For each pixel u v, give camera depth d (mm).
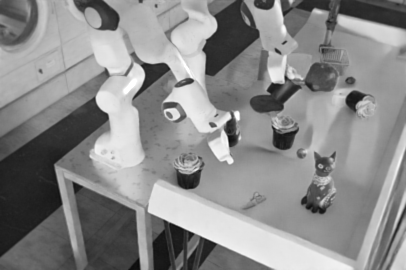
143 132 2088
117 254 2559
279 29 1562
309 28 2879
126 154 1879
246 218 1571
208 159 1914
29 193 2885
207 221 1638
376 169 1902
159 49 1509
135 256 2553
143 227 1839
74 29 3519
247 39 4557
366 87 2380
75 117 3496
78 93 3741
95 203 2841
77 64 3716
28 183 2951
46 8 3159
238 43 4487
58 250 2565
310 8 5178
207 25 2104
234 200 1743
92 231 2675
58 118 3479
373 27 2776
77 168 1894
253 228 1553
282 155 1950
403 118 2091
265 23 1531
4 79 3129
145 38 1482
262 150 1970
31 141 3266
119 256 2549
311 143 2018
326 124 2127
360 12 5142
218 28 4719
